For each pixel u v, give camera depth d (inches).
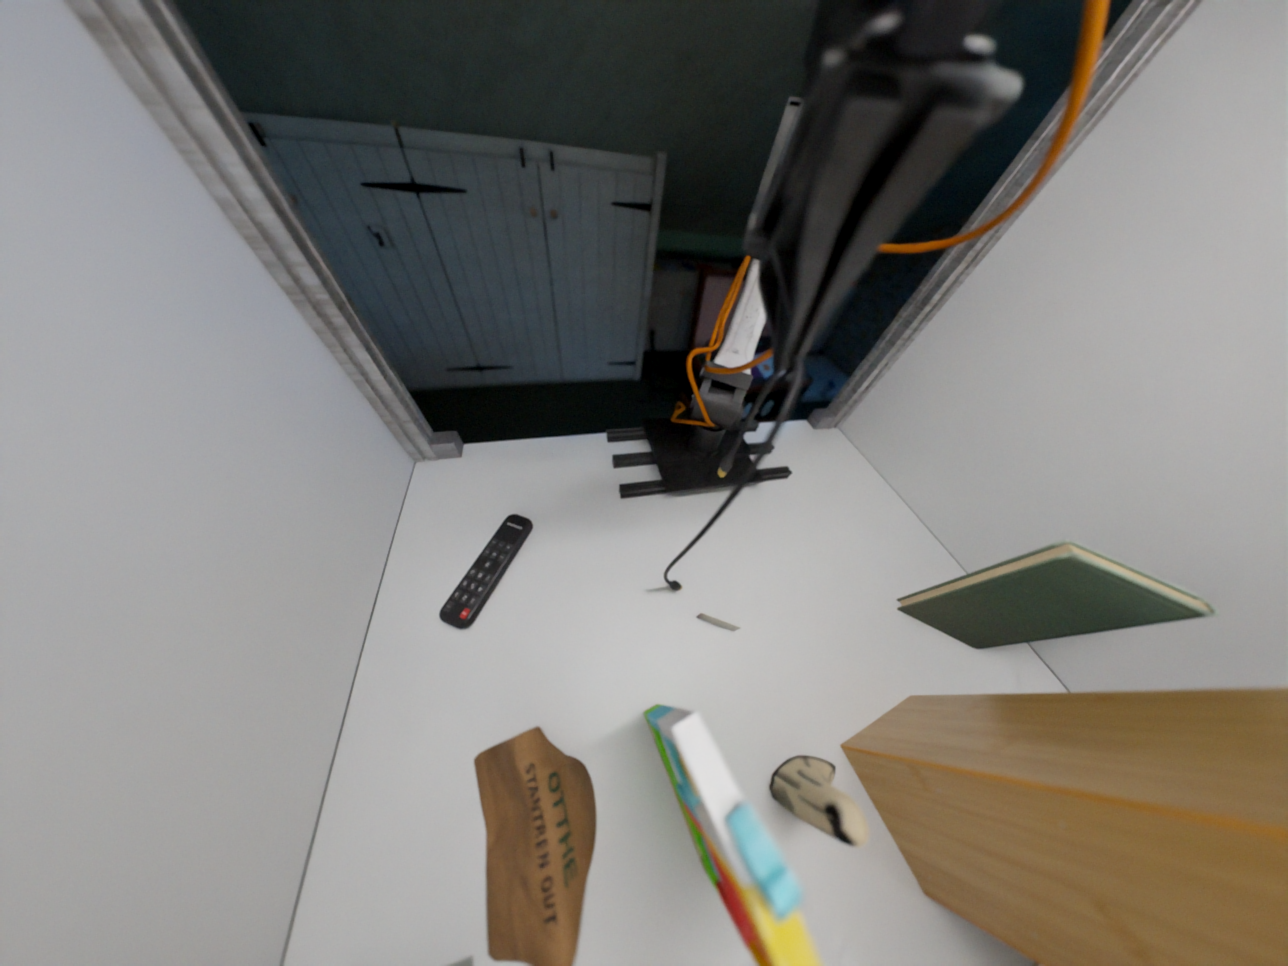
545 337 68.13
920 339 19.81
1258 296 9.32
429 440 18.68
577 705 12.48
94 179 6.09
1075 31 29.45
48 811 4.72
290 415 10.65
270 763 8.43
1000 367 16.13
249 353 9.35
